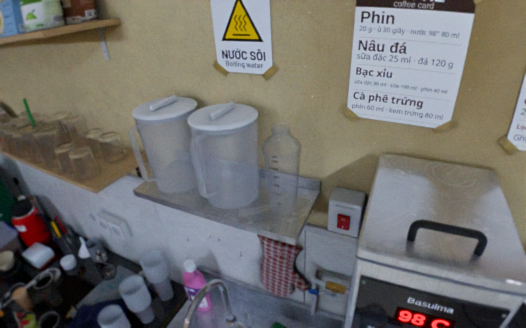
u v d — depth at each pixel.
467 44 0.489
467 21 0.473
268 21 0.612
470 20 0.470
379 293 0.403
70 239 1.441
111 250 1.471
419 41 0.519
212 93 0.758
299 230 0.625
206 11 0.660
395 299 0.396
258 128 0.751
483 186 0.492
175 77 0.783
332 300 0.930
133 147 0.997
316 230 0.815
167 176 0.825
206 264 1.130
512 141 0.526
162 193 0.752
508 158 0.546
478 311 0.350
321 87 0.635
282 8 0.592
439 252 0.367
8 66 1.147
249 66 0.677
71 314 1.123
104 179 0.826
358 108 0.621
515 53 0.466
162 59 0.773
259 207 0.695
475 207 0.443
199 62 0.731
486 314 0.347
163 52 0.761
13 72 1.146
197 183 0.791
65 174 0.852
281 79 0.664
